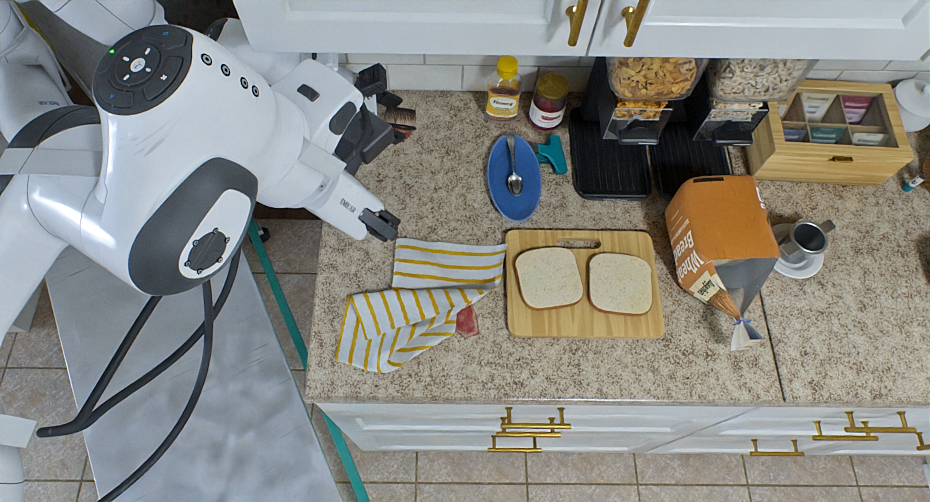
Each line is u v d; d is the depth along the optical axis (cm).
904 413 110.9
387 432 139.7
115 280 123.7
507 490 179.2
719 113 101.9
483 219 114.4
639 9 61.1
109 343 118.2
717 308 103.0
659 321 104.7
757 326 106.2
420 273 108.3
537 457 183.2
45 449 182.2
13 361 193.3
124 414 112.5
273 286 183.7
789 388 101.7
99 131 43.9
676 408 110.7
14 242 43.7
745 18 67.8
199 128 39.2
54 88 100.1
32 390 189.5
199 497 106.7
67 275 124.1
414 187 117.2
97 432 111.1
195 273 42.8
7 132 95.8
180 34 38.6
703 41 70.0
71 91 239.1
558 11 66.1
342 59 118.6
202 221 40.7
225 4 176.0
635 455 183.9
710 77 96.7
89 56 168.7
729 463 183.3
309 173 50.5
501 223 114.1
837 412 112.4
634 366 102.9
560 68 120.7
